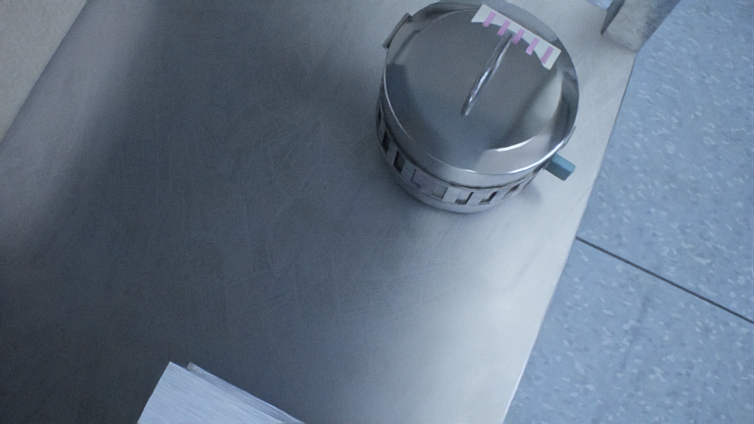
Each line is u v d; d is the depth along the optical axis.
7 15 0.496
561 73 0.506
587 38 0.634
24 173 0.555
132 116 0.576
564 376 0.766
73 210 0.550
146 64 0.590
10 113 0.556
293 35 0.609
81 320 0.526
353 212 0.569
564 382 0.765
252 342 0.534
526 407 0.754
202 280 0.544
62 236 0.543
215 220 0.558
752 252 0.827
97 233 0.546
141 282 0.539
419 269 0.560
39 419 0.502
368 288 0.553
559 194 0.588
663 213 0.831
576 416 0.755
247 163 0.573
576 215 0.584
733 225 0.835
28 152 0.560
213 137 0.577
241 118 0.583
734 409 0.770
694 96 0.881
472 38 0.506
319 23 0.614
